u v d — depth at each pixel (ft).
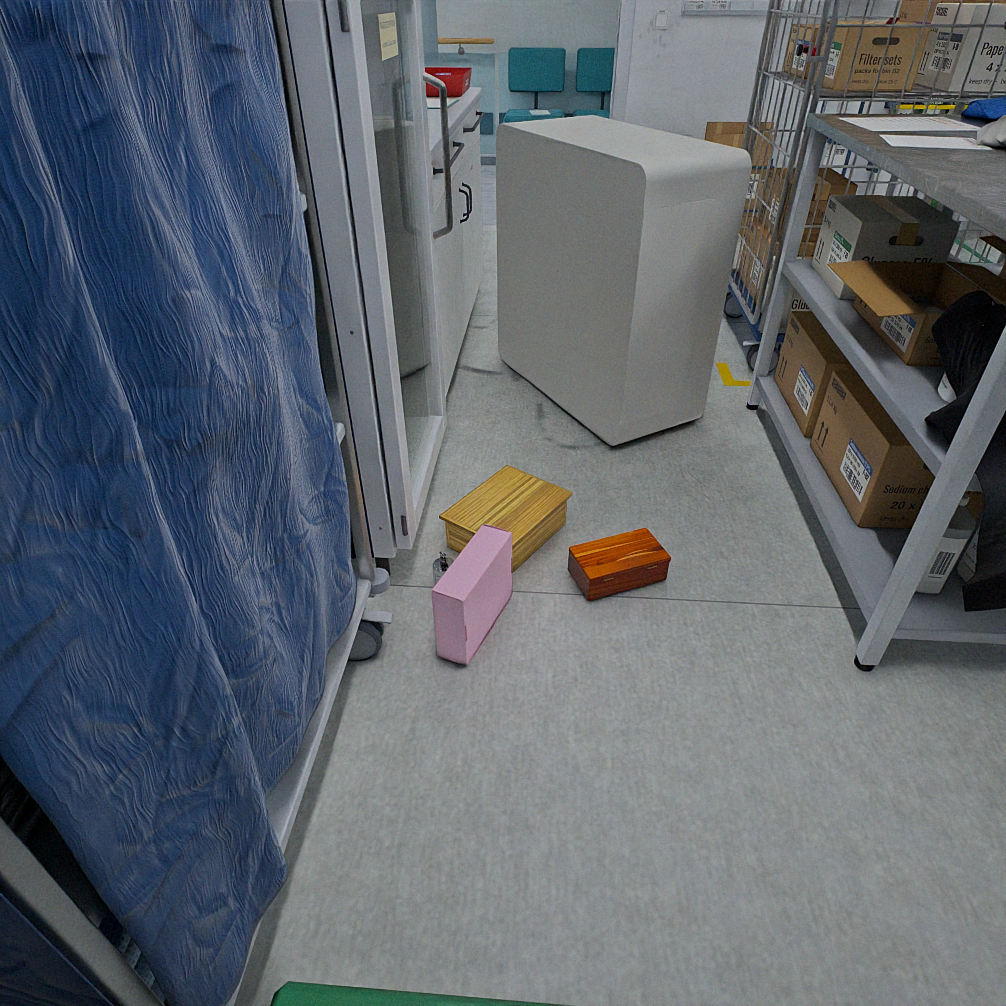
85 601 1.776
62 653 1.688
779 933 3.684
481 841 4.082
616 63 12.432
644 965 3.564
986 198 3.881
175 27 2.156
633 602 5.662
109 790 1.900
